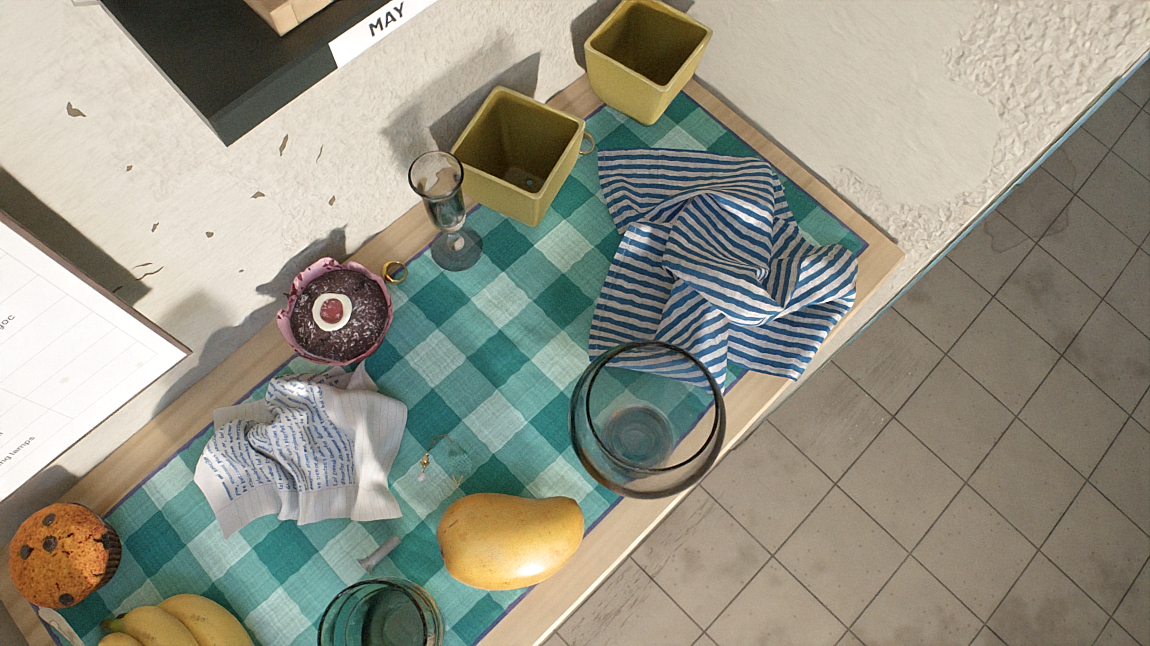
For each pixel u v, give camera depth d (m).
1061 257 1.686
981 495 1.482
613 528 0.588
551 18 0.632
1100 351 1.603
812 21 0.587
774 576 1.416
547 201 0.623
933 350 1.593
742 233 0.665
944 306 1.631
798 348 0.634
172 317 0.538
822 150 0.686
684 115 0.729
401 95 0.558
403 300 0.651
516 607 0.564
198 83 0.296
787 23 0.609
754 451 1.503
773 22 0.620
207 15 0.309
